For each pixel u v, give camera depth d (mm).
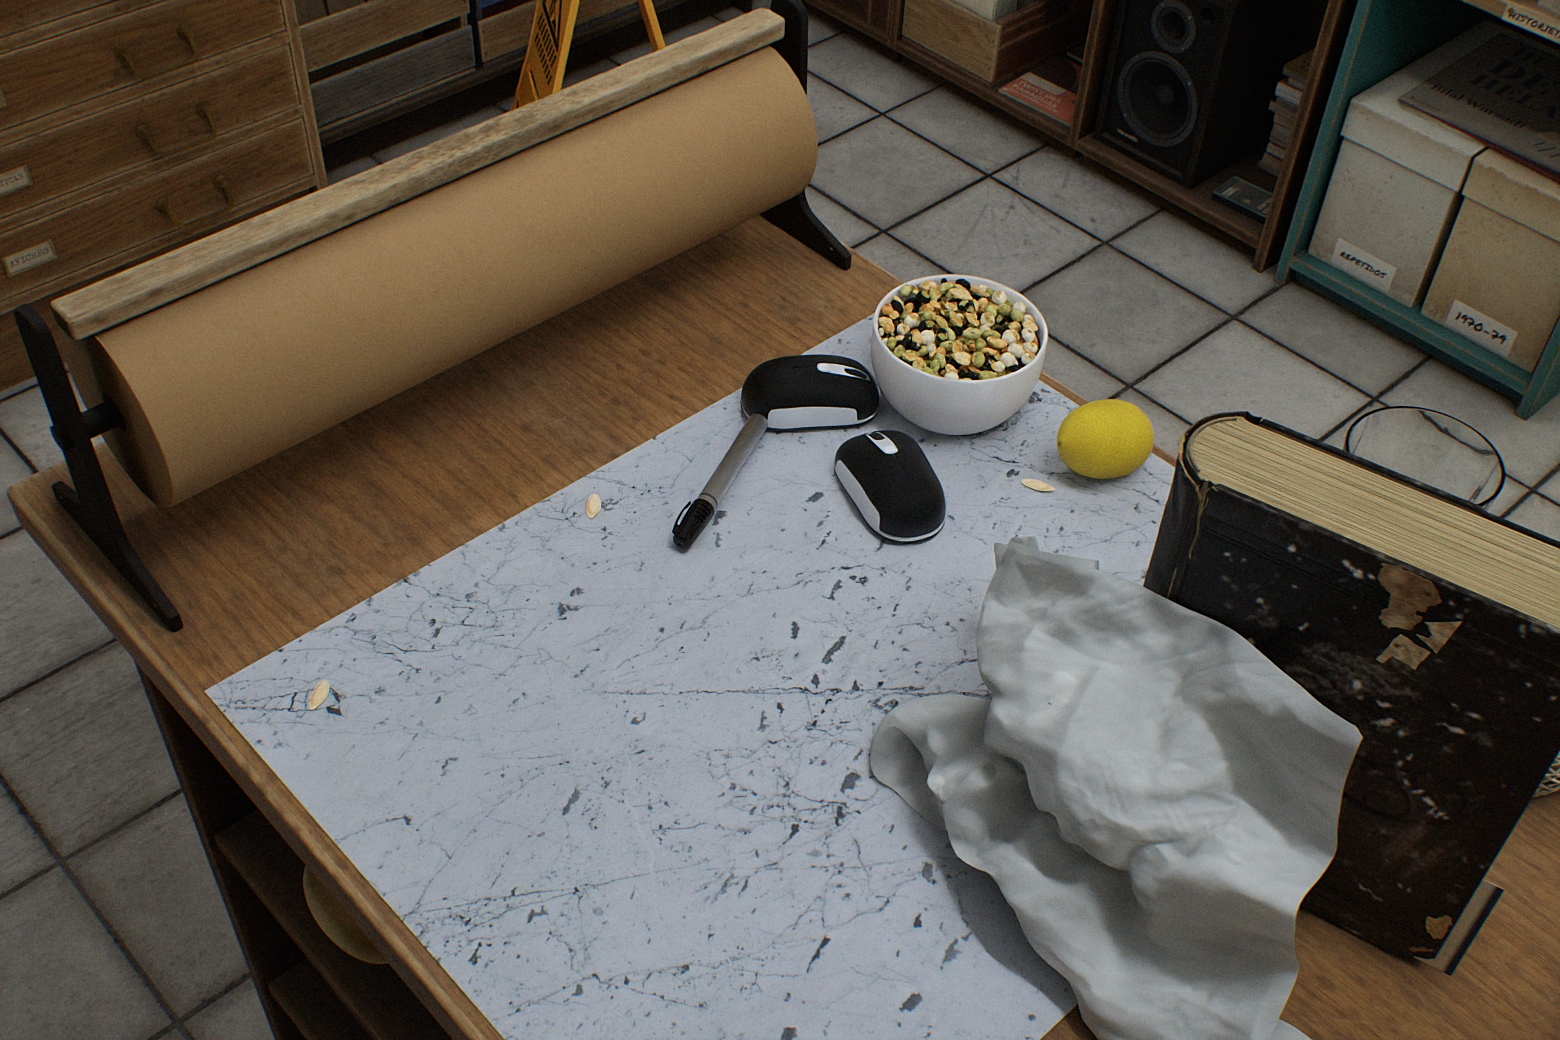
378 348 1015
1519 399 2692
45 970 1889
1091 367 2725
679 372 1197
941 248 2947
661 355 1210
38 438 2515
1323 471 769
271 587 1035
